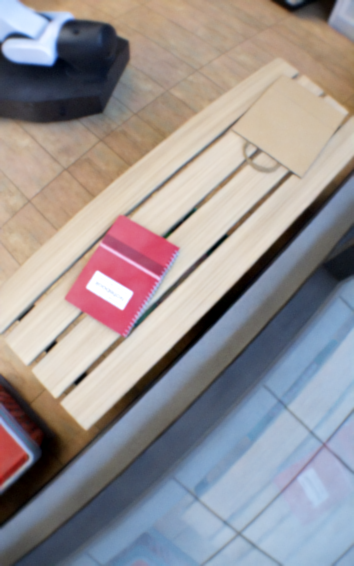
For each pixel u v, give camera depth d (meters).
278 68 0.906
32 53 1.054
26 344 0.736
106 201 0.804
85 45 1.032
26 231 1.230
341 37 1.506
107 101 1.262
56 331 0.745
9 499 1.050
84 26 1.004
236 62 1.418
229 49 1.433
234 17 1.485
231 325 0.742
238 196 0.819
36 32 1.039
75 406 0.717
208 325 1.102
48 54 1.051
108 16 1.457
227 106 0.868
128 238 0.777
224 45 1.436
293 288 0.762
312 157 0.844
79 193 1.264
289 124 0.860
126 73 1.380
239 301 0.752
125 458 0.682
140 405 0.704
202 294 0.772
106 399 0.723
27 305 0.754
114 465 0.678
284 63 0.912
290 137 0.852
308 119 0.867
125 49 1.222
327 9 1.558
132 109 1.343
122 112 1.338
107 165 1.290
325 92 1.410
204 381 0.718
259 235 0.803
